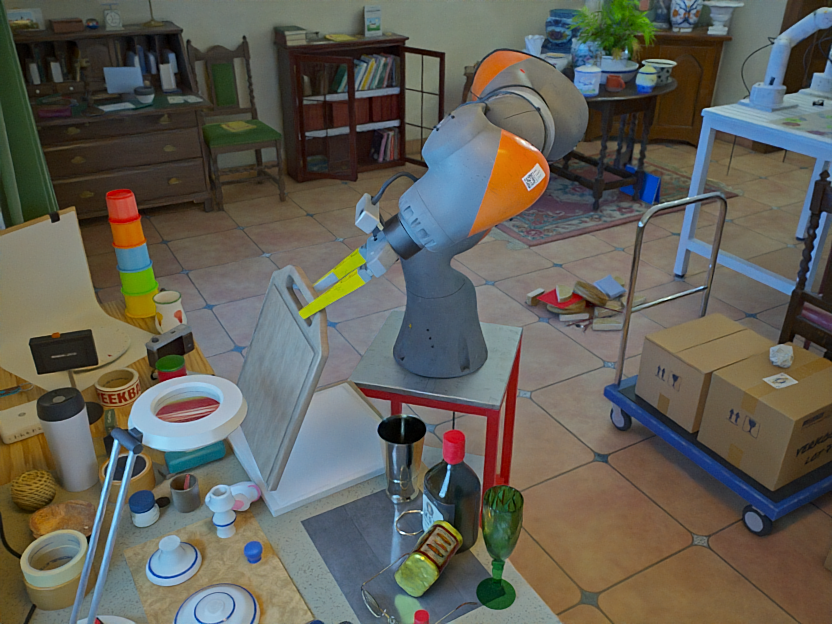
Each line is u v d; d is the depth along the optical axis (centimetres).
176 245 427.1
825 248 429.6
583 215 468.5
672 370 252.4
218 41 477.7
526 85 120.3
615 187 474.7
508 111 110.6
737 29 588.0
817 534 235.1
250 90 488.7
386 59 520.7
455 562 126.5
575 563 223.6
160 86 448.9
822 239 321.8
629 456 267.0
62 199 426.6
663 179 530.6
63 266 195.9
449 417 286.3
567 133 132.8
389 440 138.6
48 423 132.7
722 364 244.3
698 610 209.4
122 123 425.1
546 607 118.8
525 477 256.7
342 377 309.8
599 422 284.3
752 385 229.2
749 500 228.9
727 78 605.8
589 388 304.2
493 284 386.8
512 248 425.9
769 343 256.2
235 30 480.0
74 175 424.3
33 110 394.9
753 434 227.9
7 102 184.3
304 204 486.6
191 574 122.8
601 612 208.6
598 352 328.6
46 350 155.5
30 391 175.1
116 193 195.2
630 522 238.6
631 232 448.9
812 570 222.4
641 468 261.4
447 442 119.5
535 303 364.9
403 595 120.4
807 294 263.0
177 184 455.5
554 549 228.4
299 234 442.7
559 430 279.8
